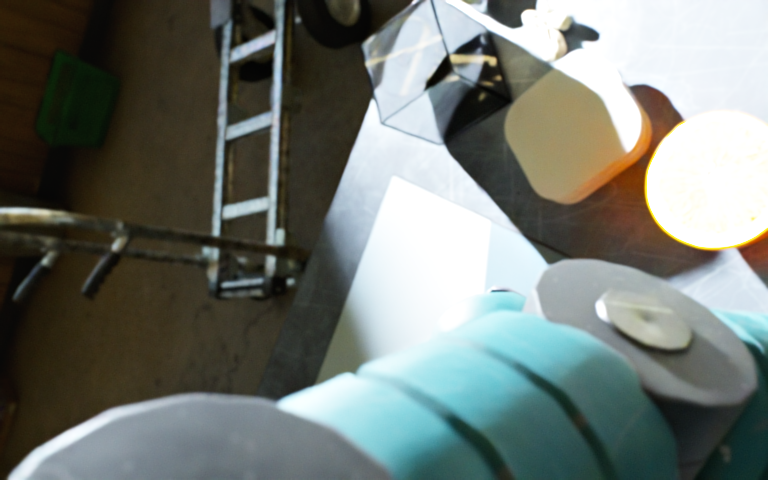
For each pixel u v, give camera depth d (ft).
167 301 9.074
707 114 1.309
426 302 1.892
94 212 10.885
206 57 9.139
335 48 6.895
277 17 6.618
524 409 0.187
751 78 1.397
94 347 10.333
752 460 0.241
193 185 8.979
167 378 8.849
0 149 11.182
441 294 1.860
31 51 10.863
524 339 0.221
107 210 10.584
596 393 0.203
